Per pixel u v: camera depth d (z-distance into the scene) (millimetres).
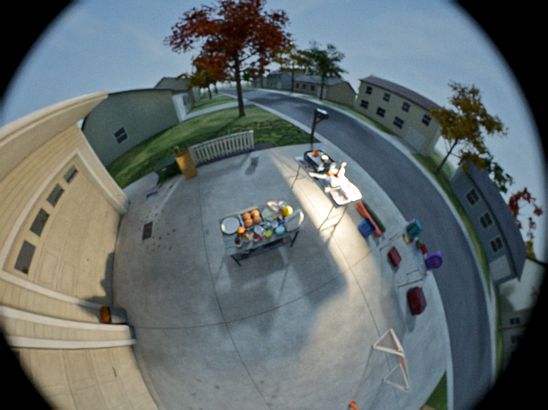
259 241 1527
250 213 1743
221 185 2951
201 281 1794
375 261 1831
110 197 1956
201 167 3430
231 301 1643
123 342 598
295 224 1490
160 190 3014
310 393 619
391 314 1176
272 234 1574
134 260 1866
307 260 1978
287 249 2098
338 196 1734
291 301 1636
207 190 2882
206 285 1763
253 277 1858
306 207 2554
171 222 2414
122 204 2456
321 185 1857
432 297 943
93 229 1305
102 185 1613
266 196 2724
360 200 2653
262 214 1729
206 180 3084
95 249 1249
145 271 1773
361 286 1626
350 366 814
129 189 3252
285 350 1189
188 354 1036
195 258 2008
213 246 2139
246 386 782
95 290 855
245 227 1629
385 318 1174
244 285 1788
